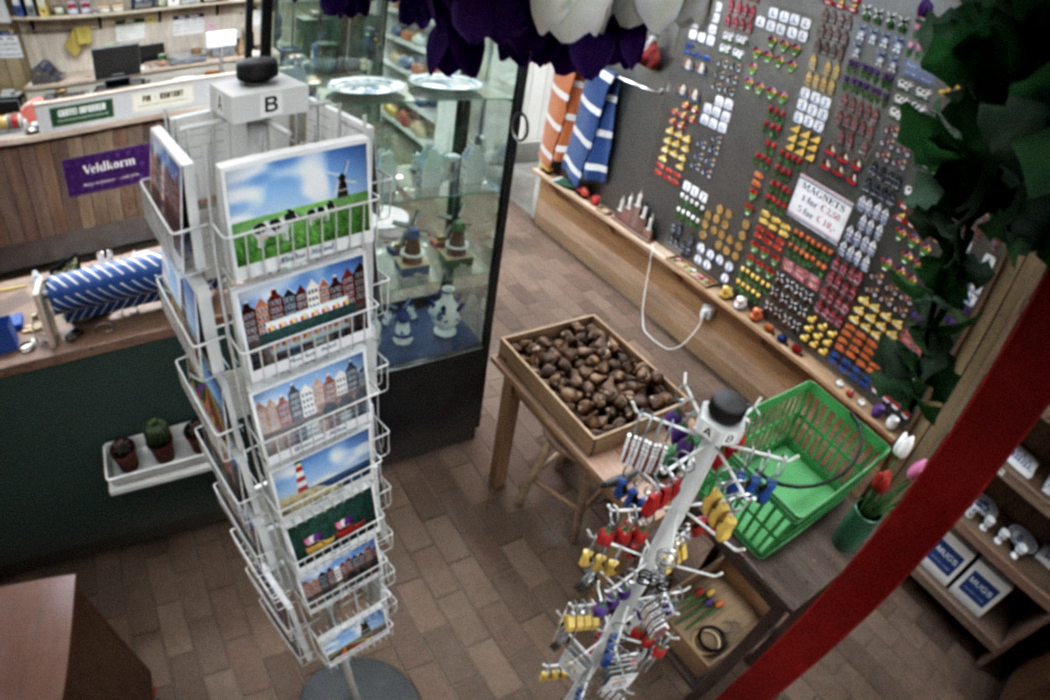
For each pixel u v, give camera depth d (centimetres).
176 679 142.4
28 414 128.7
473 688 163.8
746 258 285.9
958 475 70.6
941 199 57.7
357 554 87.6
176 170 45.1
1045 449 169.0
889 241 217.3
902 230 210.8
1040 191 37.0
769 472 148.2
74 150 275.8
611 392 180.3
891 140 203.8
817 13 214.5
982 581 176.2
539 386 184.4
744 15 246.0
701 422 63.9
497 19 44.2
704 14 48.3
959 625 192.2
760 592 124.8
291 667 157.2
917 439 222.5
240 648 157.8
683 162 306.2
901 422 227.3
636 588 84.1
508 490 233.7
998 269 176.9
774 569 122.8
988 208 52.8
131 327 141.5
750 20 244.1
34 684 81.8
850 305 240.6
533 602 193.5
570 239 406.5
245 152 62.8
